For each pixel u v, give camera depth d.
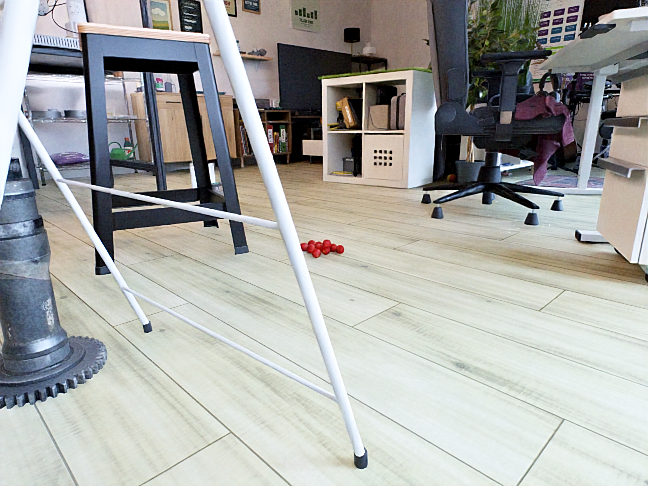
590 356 0.841
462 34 1.845
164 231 1.886
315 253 1.460
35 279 0.741
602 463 0.581
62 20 2.919
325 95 3.286
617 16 1.364
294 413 0.683
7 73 0.220
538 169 2.363
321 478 0.558
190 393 0.739
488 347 0.876
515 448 0.607
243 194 2.885
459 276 1.283
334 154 3.472
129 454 0.605
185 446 0.618
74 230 1.925
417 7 5.772
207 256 1.514
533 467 0.574
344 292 1.171
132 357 0.857
